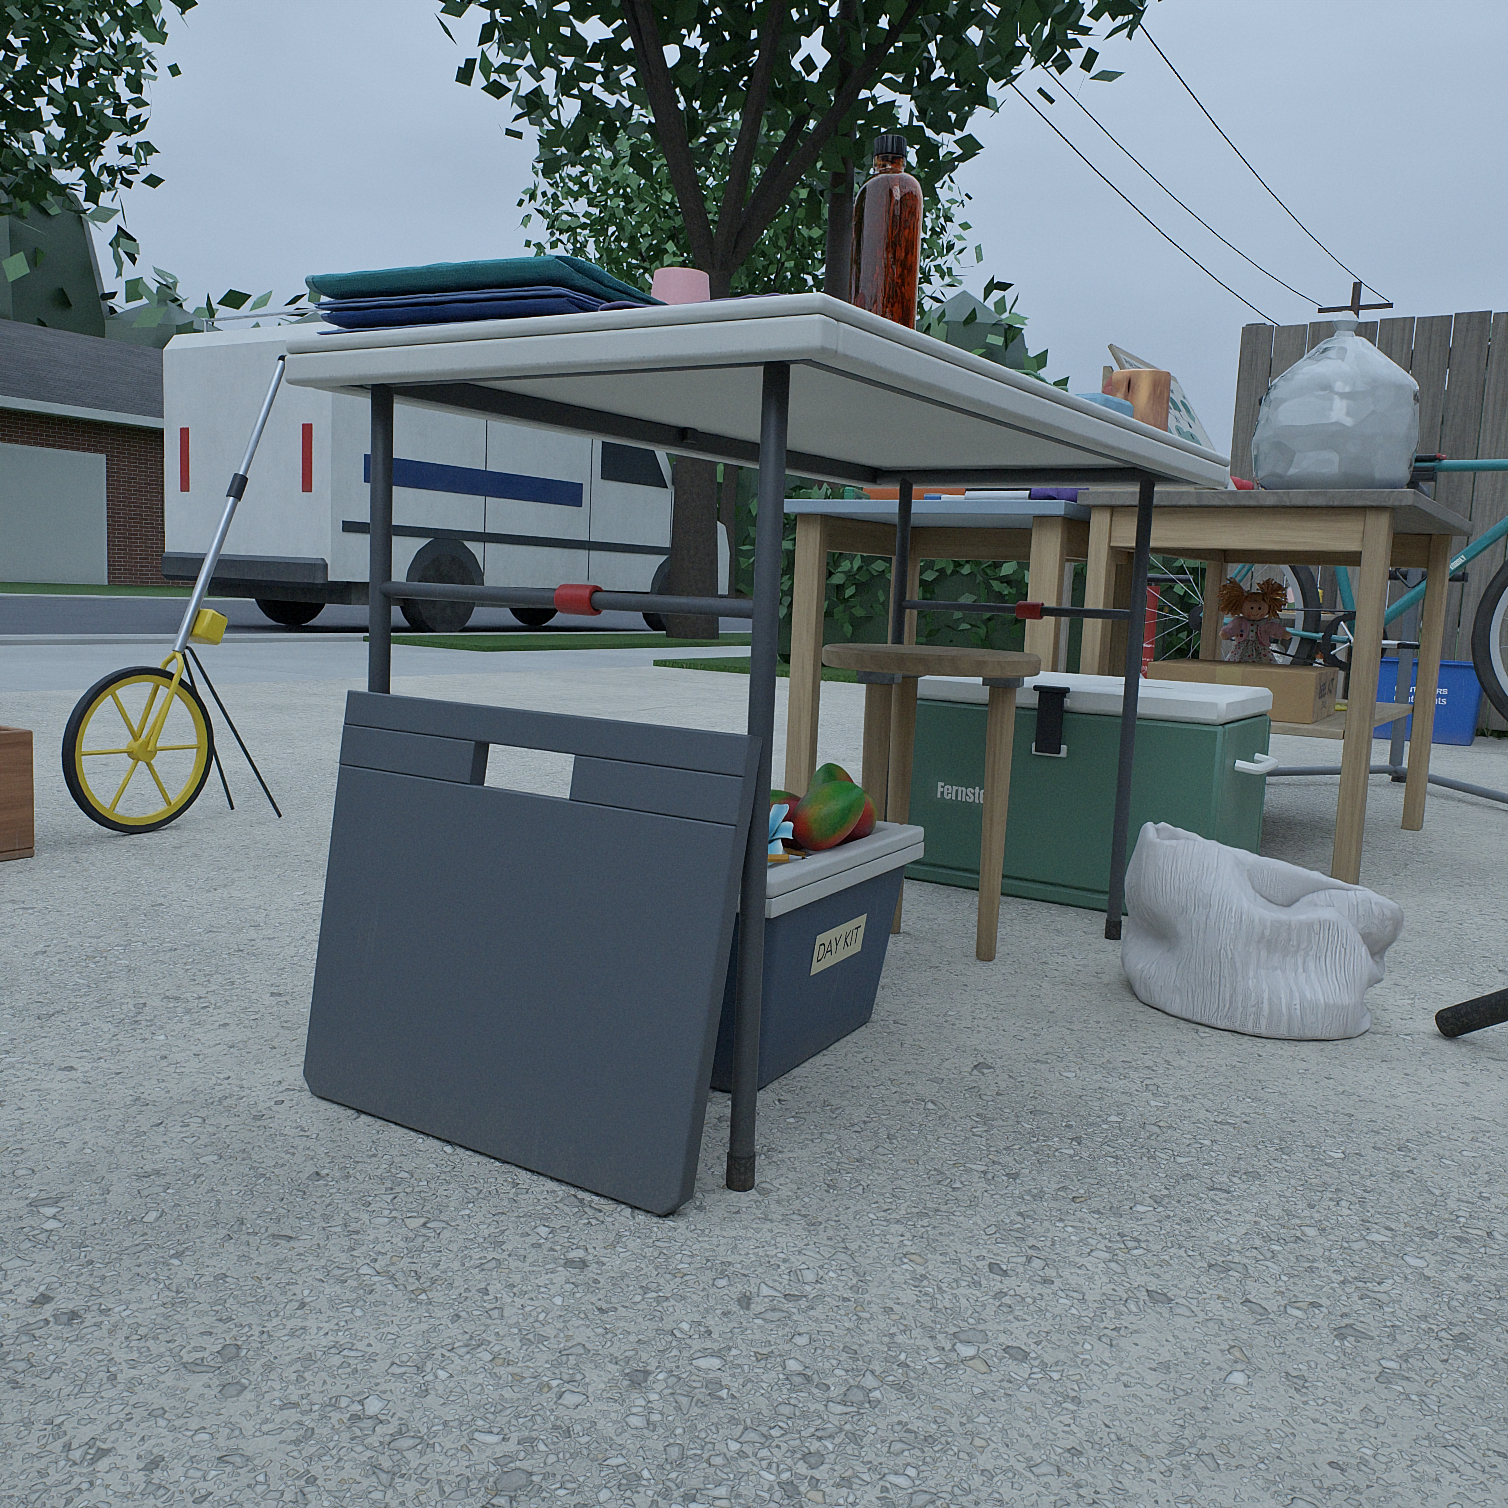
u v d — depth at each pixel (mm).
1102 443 1569
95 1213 1100
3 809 2320
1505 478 5854
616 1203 1153
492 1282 1017
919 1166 1254
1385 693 5687
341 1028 1338
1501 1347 995
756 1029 1173
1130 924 1877
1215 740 2185
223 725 4401
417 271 1260
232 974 1747
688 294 1472
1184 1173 1267
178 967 1768
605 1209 1141
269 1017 1588
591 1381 898
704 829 1134
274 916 2043
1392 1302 1050
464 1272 1030
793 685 3219
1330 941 1691
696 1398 884
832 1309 1000
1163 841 1761
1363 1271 1097
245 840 2593
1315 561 3424
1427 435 6000
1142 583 2061
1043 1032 1656
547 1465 812
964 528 3488
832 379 1350
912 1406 886
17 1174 1163
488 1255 1056
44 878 2222
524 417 1571
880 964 1650
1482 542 3771
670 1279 1032
